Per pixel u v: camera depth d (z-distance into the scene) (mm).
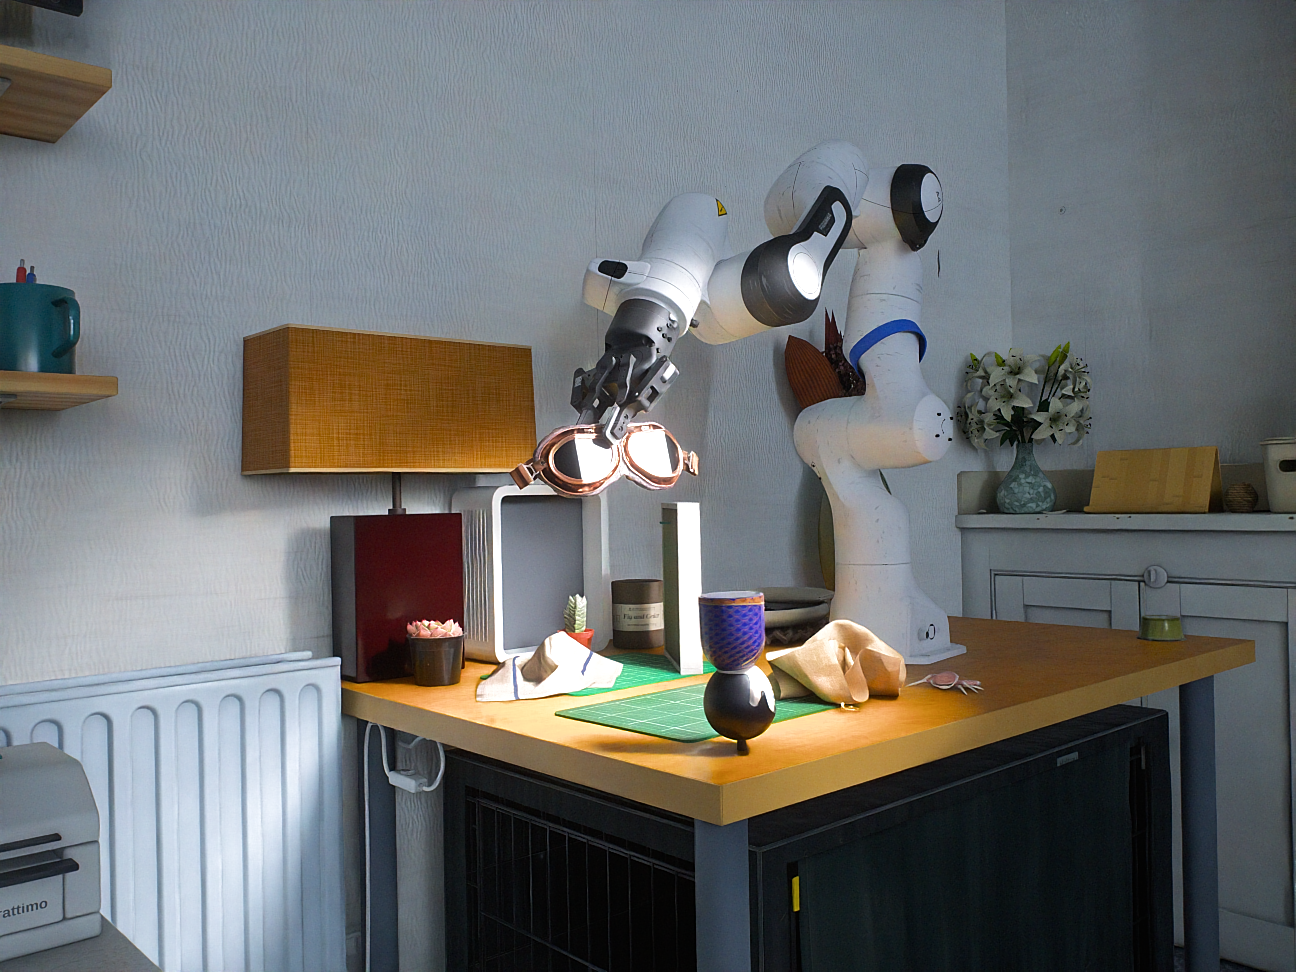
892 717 1184
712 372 2107
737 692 1013
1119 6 2619
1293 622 2123
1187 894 1713
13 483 1313
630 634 1749
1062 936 1448
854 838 1169
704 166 2101
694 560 1476
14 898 849
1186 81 2506
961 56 2703
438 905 1691
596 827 1261
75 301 1145
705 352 2095
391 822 1501
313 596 1563
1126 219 2614
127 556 1397
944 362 2635
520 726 1175
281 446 1383
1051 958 1433
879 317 1583
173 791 1270
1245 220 2416
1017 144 2823
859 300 1607
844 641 1338
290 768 1364
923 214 1513
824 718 1186
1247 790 2200
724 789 923
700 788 938
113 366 1389
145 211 1418
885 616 1552
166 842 1264
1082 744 1509
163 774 1263
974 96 2740
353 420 1425
